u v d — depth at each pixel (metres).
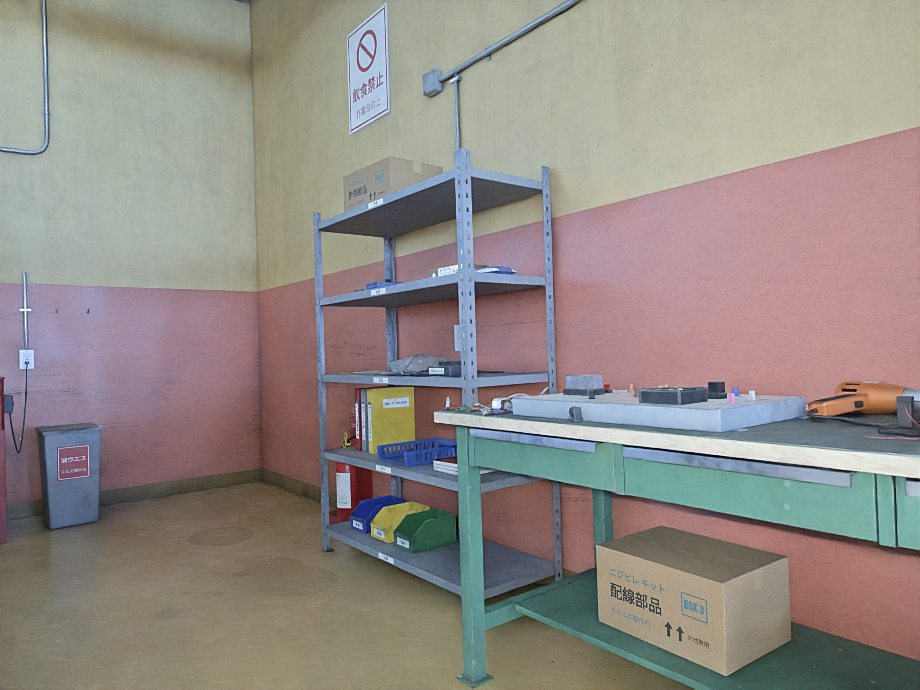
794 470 1.103
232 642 2.187
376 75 3.575
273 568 2.938
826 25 1.742
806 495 1.120
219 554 3.173
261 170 4.947
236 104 4.992
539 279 2.493
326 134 4.078
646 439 1.320
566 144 2.486
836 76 1.724
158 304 4.595
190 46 4.788
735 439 1.171
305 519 3.801
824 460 1.049
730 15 1.955
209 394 4.799
